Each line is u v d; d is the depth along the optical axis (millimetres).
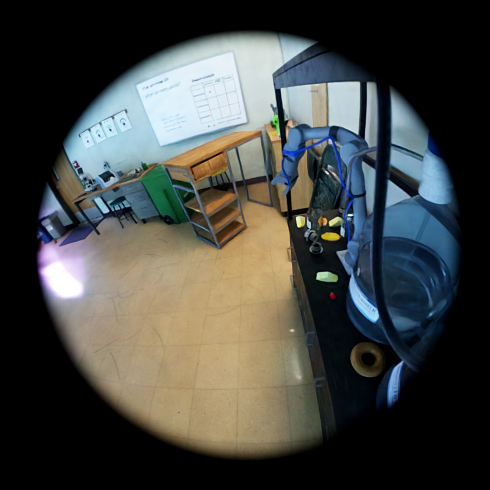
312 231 921
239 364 1216
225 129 2791
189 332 1466
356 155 421
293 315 1401
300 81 346
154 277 2043
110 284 2110
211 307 1605
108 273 2283
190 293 1769
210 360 1271
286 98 2506
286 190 903
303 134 646
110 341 1521
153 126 2707
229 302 1605
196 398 1096
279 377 1108
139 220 3262
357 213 650
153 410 1063
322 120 1379
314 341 782
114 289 2029
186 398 1104
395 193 740
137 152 2970
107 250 2732
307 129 630
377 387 452
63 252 3101
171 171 1861
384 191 143
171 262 2177
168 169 1884
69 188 3431
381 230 158
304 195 2174
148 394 1148
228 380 1151
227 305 1587
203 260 2085
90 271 2411
